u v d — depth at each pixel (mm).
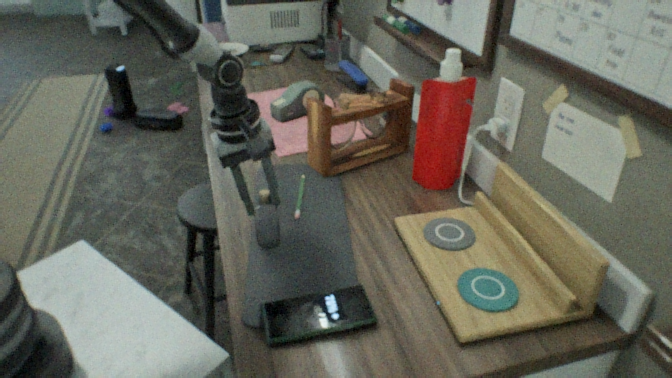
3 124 2985
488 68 886
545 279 694
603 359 698
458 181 988
